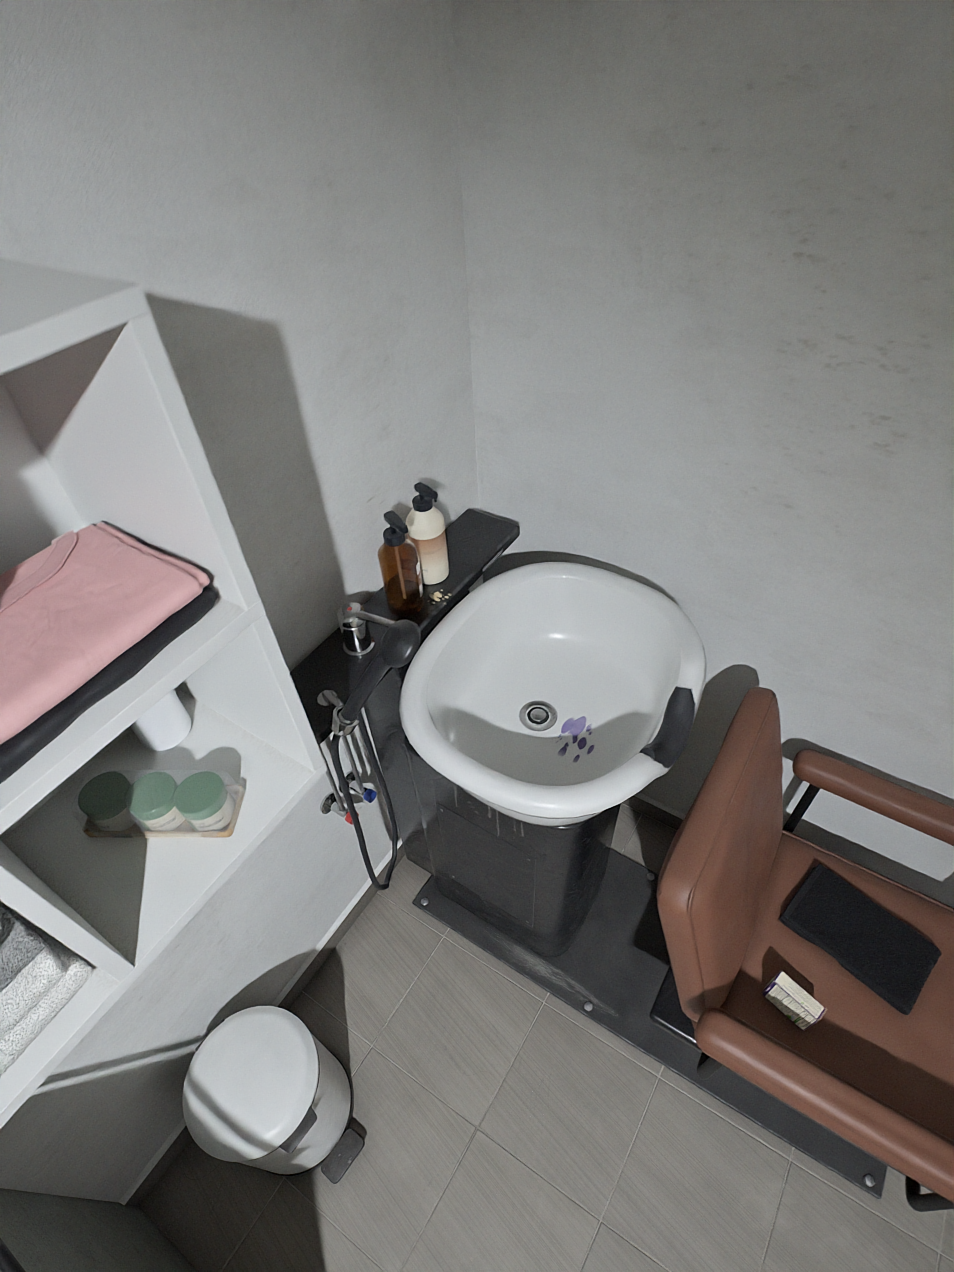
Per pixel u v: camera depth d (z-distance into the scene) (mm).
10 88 512
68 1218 1030
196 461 497
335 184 823
